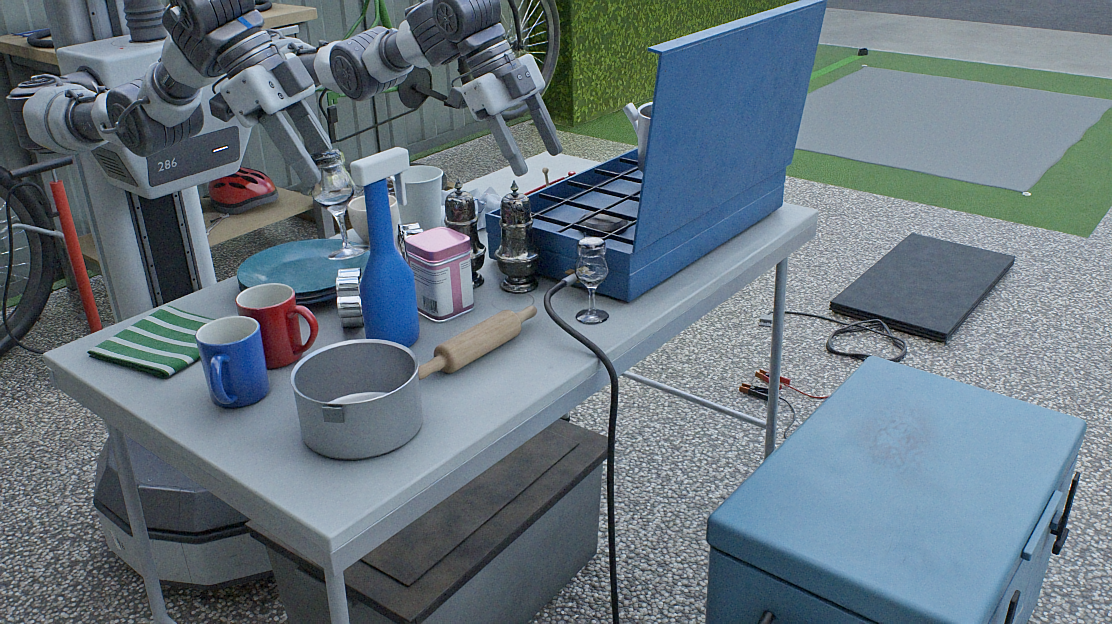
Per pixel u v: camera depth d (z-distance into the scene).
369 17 3.973
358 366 1.205
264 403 1.219
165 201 1.827
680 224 1.465
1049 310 2.871
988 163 4.115
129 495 1.445
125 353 1.334
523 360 1.297
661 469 2.225
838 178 3.998
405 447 1.122
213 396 1.209
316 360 1.169
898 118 4.779
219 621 1.830
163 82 1.157
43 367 2.759
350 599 1.535
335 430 1.078
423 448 1.119
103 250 1.805
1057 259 3.201
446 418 1.175
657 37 5.164
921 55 6.067
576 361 1.290
